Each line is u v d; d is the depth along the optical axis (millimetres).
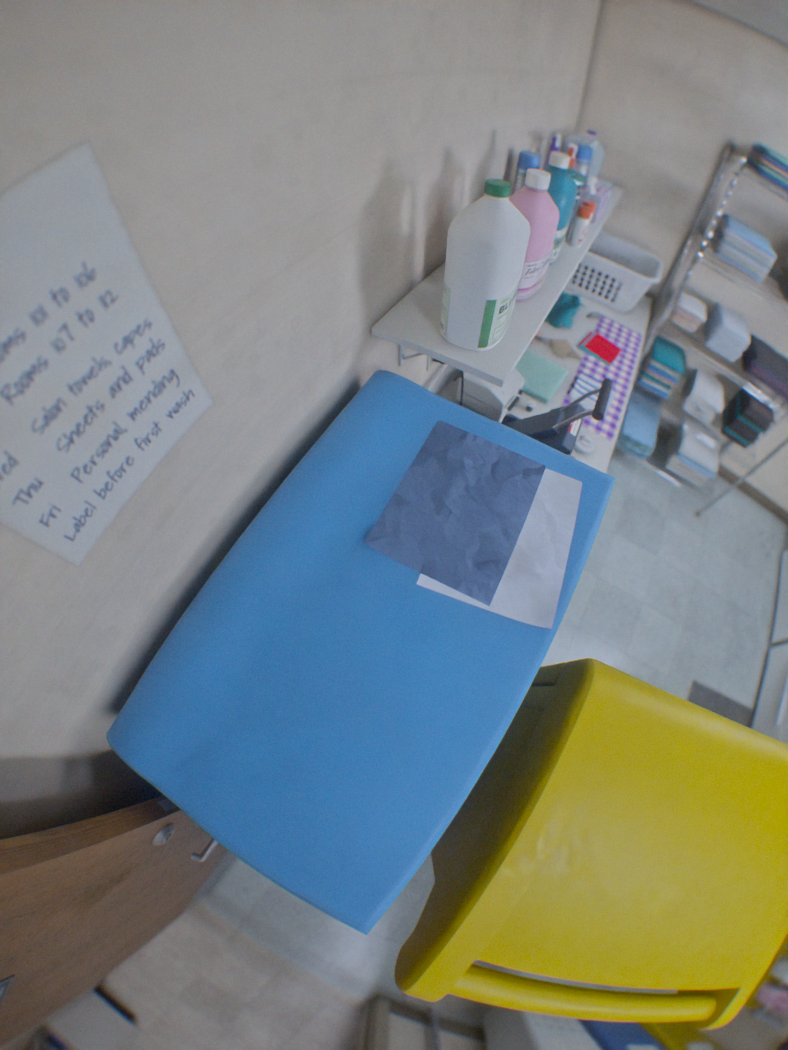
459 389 1248
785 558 1874
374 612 579
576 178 775
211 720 504
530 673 534
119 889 428
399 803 460
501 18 394
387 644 559
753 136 706
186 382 431
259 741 495
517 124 742
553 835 450
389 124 434
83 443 336
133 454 409
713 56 527
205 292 383
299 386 653
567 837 446
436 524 637
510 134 748
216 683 526
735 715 1559
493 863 444
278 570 598
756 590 1869
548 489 664
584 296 1609
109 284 274
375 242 603
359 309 683
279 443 688
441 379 1262
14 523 288
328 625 570
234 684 529
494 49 459
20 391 245
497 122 662
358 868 416
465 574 601
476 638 560
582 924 373
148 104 184
